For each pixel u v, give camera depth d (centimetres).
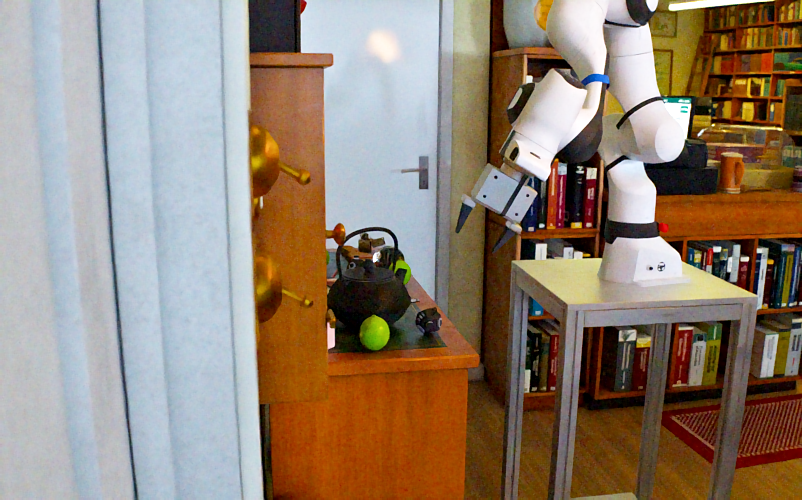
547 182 308.3
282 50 123.6
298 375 88.1
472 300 357.1
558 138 128.3
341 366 125.7
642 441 214.2
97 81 46.7
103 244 47.6
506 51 312.0
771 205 320.4
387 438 131.4
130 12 46.9
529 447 295.2
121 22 46.9
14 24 34.3
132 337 51.5
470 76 333.6
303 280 85.7
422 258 348.4
